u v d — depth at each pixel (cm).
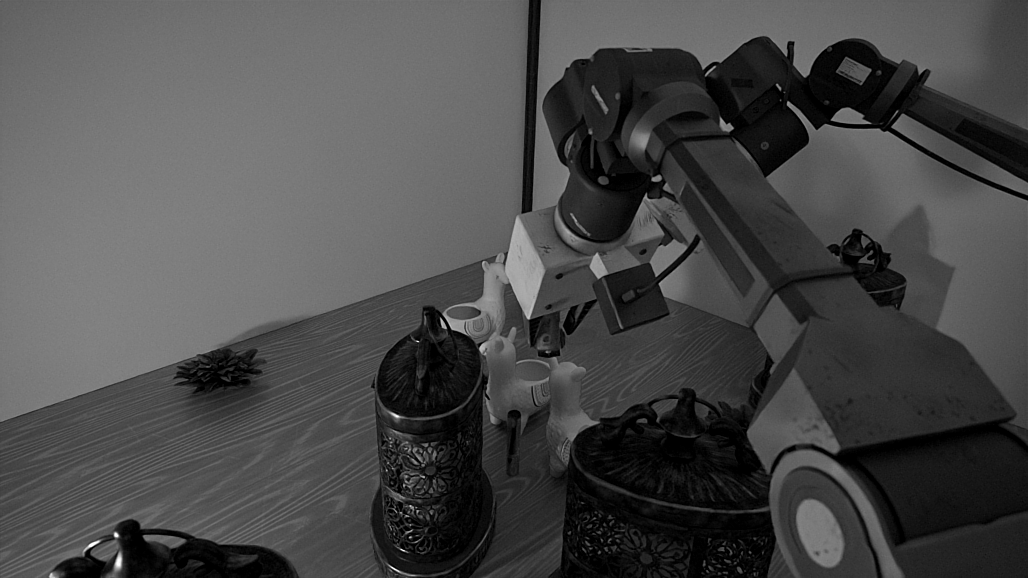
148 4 97.1
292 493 87.9
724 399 110.9
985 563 21.0
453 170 149.4
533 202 168.8
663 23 129.9
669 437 58.6
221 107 109.1
